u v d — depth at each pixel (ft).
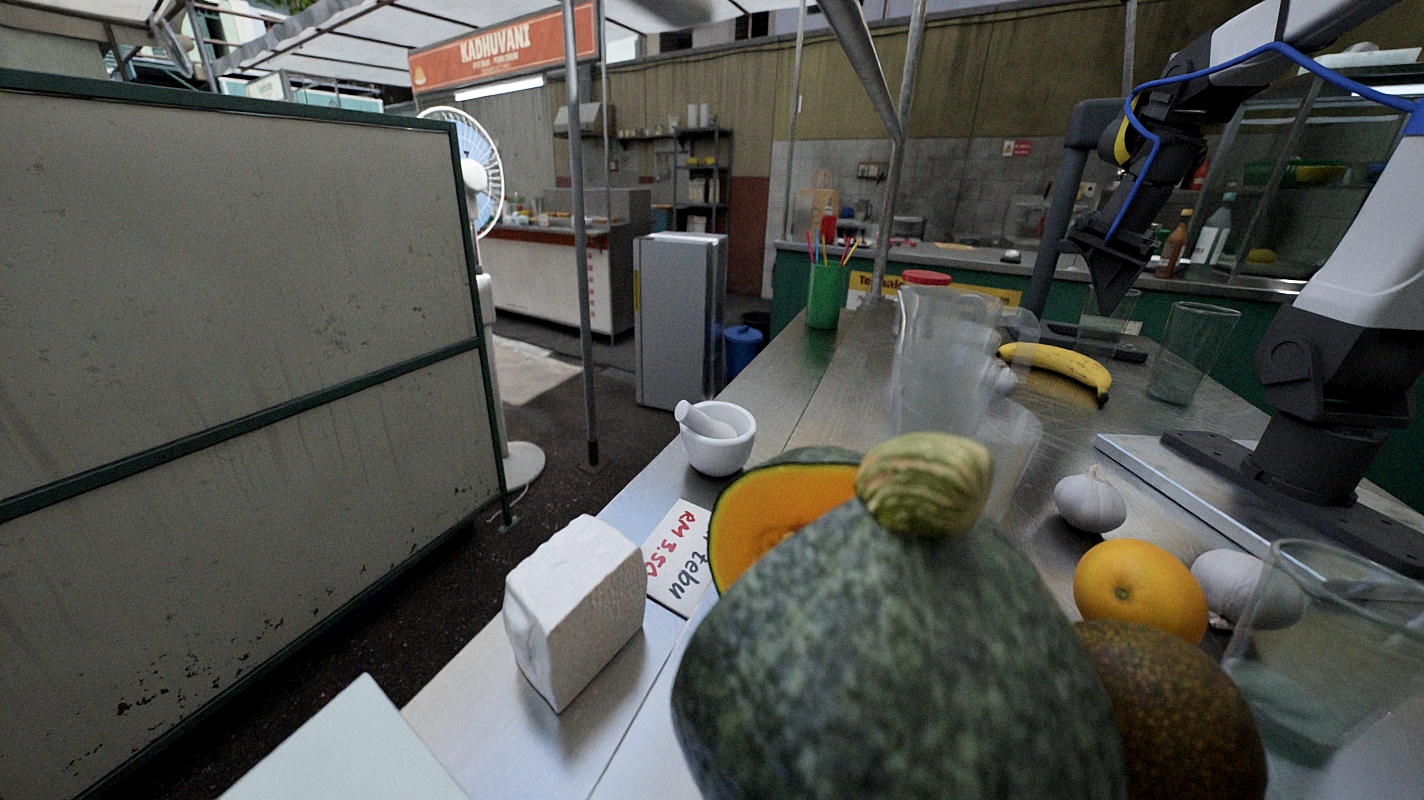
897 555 0.501
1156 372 2.345
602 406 8.679
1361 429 1.125
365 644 4.102
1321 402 1.143
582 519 1.087
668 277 7.571
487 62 10.992
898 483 0.510
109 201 2.327
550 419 8.177
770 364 2.713
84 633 2.499
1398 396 1.126
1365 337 1.079
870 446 1.634
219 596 3.061
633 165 18.494
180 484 2.783
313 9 12.301
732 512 0.831
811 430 1.738
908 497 0.496
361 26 14.315
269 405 3.152
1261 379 1.293
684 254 7.321
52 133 2.124
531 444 7.222
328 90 25.942
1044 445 1.646
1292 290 4.791
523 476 6.406
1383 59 4.362
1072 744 0.411
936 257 6.593
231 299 2.863
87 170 2.242
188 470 2.808
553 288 12.209
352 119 3.292
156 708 2.842
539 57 10.055
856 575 0.495
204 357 2.790
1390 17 7.101
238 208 2.815
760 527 0.798
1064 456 1.577
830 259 7.525
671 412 8.489
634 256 7.711
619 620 1.002
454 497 4.793
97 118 2.241
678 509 1.483
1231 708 0.541
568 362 10.786
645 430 7.863
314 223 3.211
